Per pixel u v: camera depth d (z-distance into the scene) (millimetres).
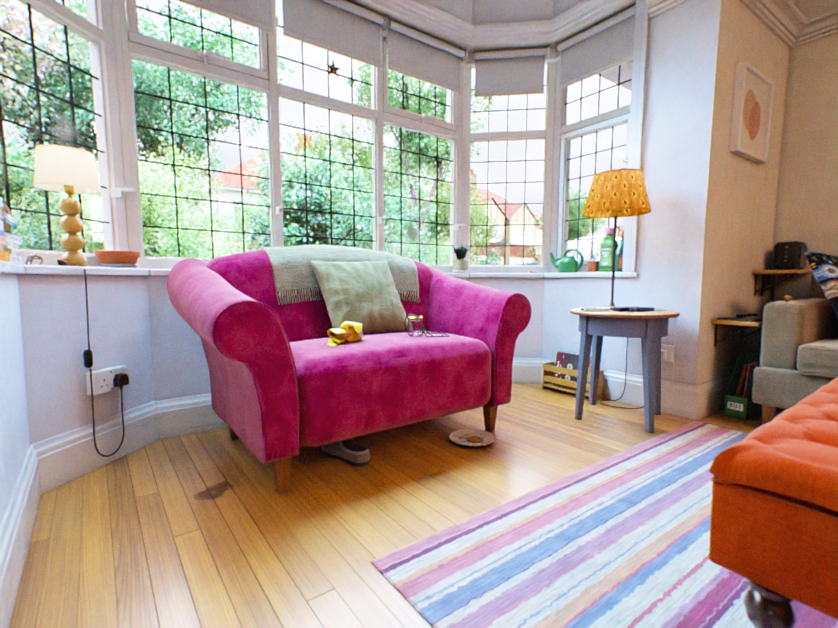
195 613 948
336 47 2415
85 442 1619
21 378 1361
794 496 690
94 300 1663
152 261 2023
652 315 1987
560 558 1122
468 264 3157
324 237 2543
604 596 991
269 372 1353
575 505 1381
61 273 1521
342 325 1775
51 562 1125
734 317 2316
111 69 1879
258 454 1423
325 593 1003
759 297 2700
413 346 1719
